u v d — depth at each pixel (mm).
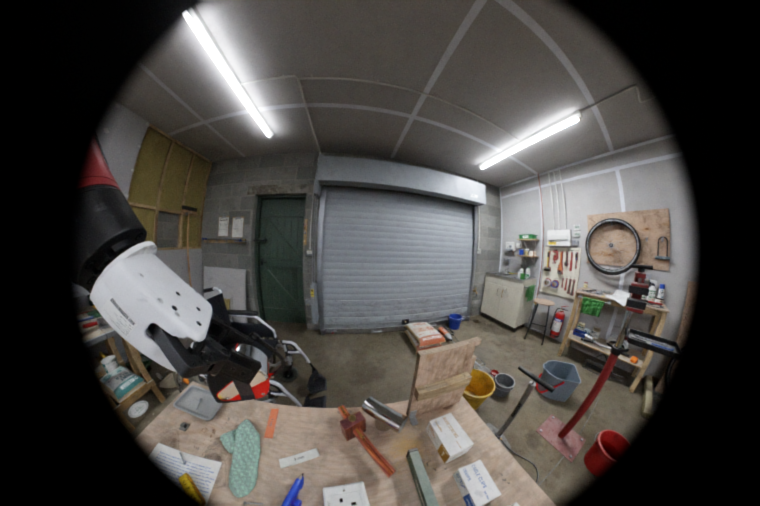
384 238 2108
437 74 696
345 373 1244
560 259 1430
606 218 794
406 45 490
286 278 2042
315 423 260
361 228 2034
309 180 1880
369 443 203
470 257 2424
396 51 542
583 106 398
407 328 1988
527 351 1305
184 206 1098
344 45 482
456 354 318
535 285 1749
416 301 2220
